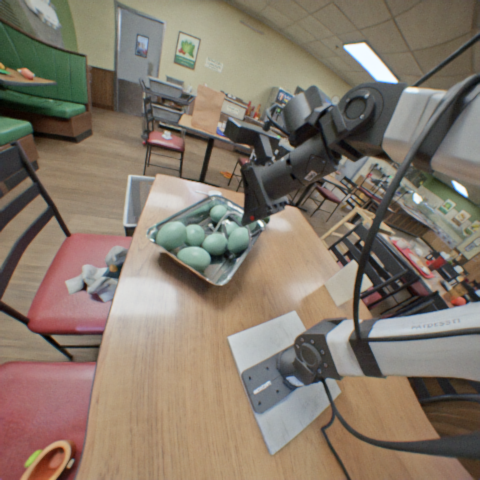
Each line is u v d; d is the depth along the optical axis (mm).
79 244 570
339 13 1649
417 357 117
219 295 365
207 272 397
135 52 2755
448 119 86
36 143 1607
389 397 313
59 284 453
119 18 2272
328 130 160
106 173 1688
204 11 2445
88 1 2040
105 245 611
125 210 887
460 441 63
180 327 289
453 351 94
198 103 1362
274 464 186
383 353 143
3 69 1039
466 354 87
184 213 435
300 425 229
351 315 471
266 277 456
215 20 2590
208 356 272
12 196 1037
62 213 1141
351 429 121
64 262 504
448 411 596
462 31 1219
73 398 297
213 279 389
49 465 211
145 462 150
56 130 1689
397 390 332
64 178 1399
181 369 245
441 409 625
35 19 1317
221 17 2563
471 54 1318
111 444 150
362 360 156
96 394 182
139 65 2950
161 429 183
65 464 206
